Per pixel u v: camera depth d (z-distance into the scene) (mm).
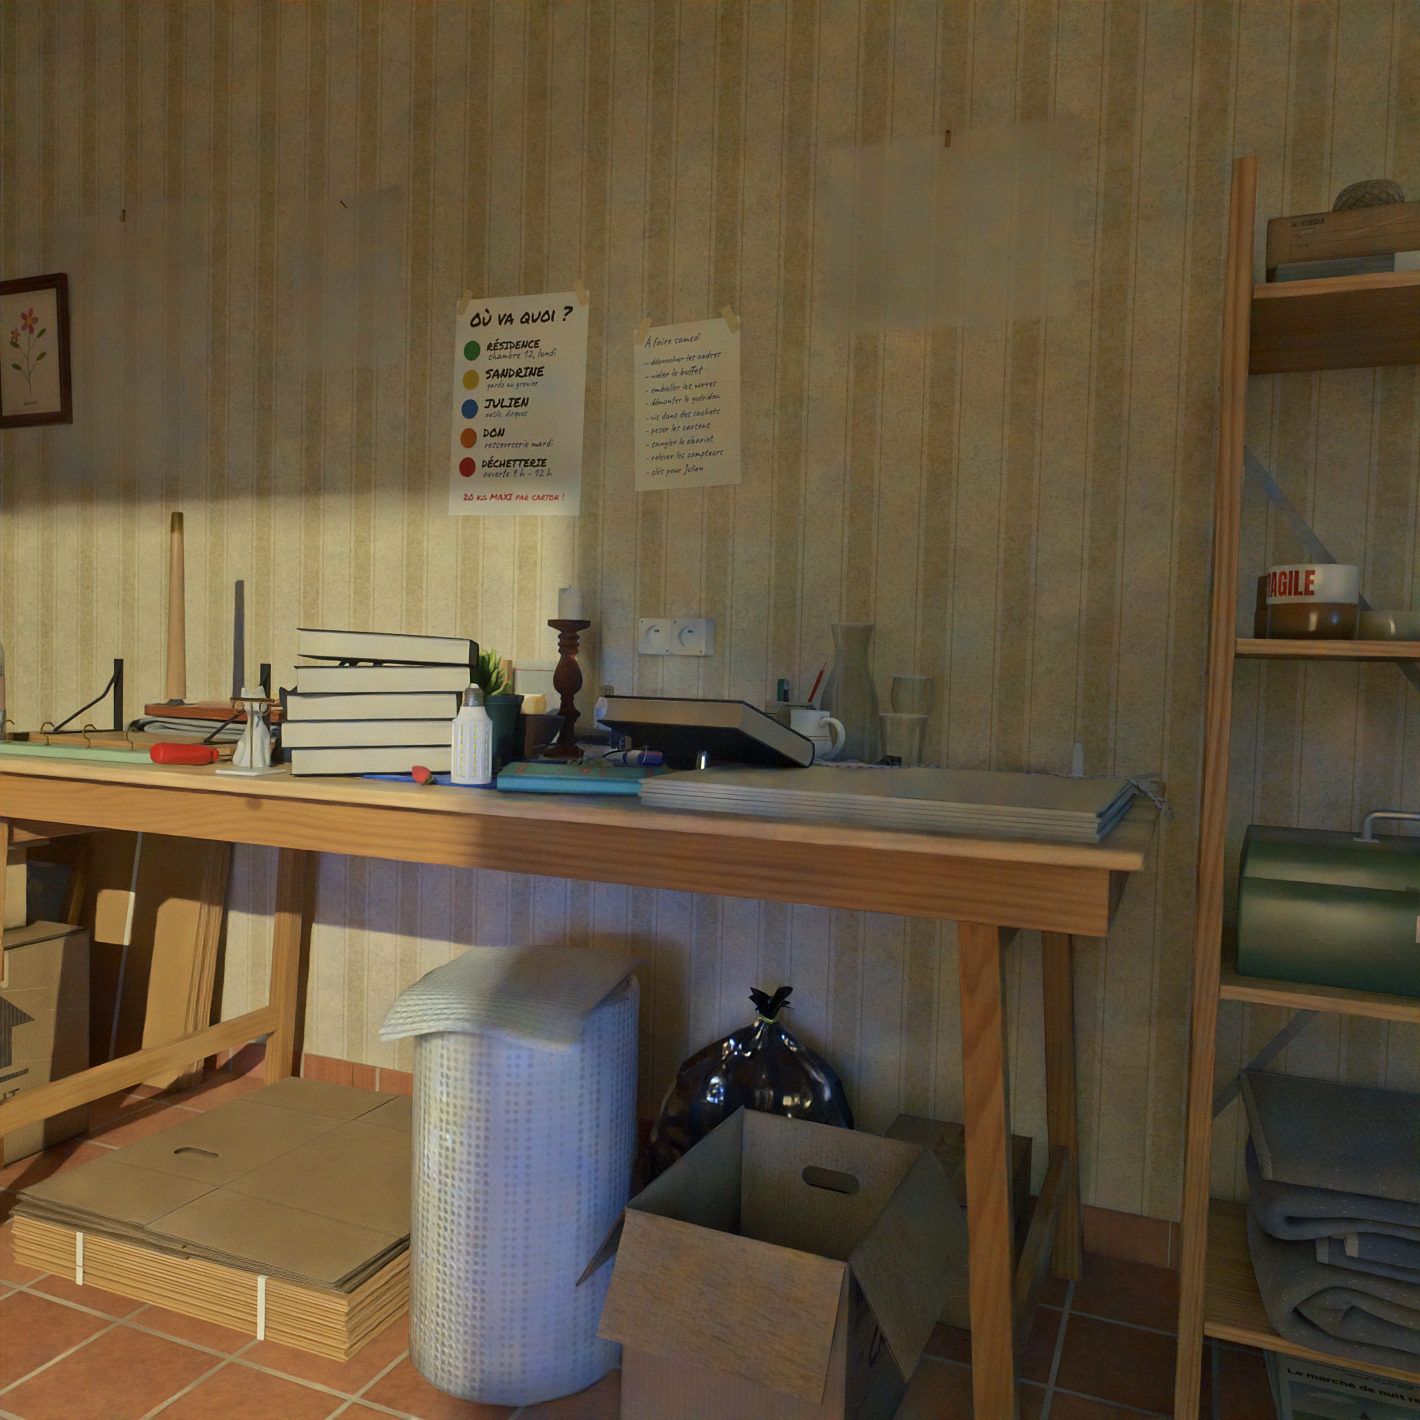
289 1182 1781
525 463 2238
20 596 2789
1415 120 1659
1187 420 1785
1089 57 1825
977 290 1901
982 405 1904
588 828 1310
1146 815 1347
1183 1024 1813
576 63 2172
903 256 1947
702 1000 2128
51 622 2751
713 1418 1310
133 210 2612
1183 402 1787
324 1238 1614
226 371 2521
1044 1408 1470
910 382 1948
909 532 1956
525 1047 1422
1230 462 1387
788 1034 1858
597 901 2207
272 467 2480
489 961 1619
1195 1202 1426
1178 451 1792
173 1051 2124
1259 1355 1599
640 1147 2176
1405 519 1678
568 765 1524
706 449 2092
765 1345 1229
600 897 2204
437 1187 1460
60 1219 1696
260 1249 1580
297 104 2426
